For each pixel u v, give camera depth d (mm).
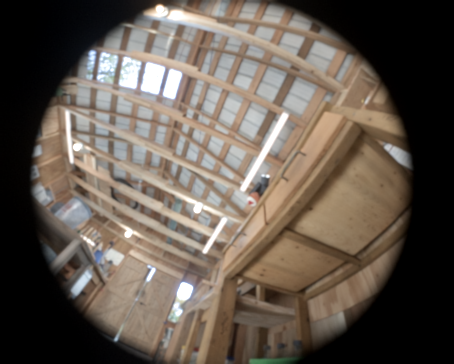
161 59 1608
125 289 3096
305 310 741
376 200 437
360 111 294
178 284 3767
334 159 373
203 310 898
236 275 787
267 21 1663
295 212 483
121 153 3606
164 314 3028
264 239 570
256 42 1359
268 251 661
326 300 678
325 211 503
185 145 3495
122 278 3267
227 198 3140
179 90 3037
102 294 2731
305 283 757
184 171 3800
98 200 3513
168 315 2979
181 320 1385
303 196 448
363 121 277
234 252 756
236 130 2654
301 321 675
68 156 2872
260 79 2161
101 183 3153
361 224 498
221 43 2311
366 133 333
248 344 1143
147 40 2226
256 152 2015
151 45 2310
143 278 3502
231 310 638
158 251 4304
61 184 3185
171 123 3462
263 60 1916
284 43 1799
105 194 3314
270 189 649
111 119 2993
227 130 2602
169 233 3307
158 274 3776
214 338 509
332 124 380
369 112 262
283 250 641
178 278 3835
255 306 731
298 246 613
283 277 753
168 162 4041
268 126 2312
